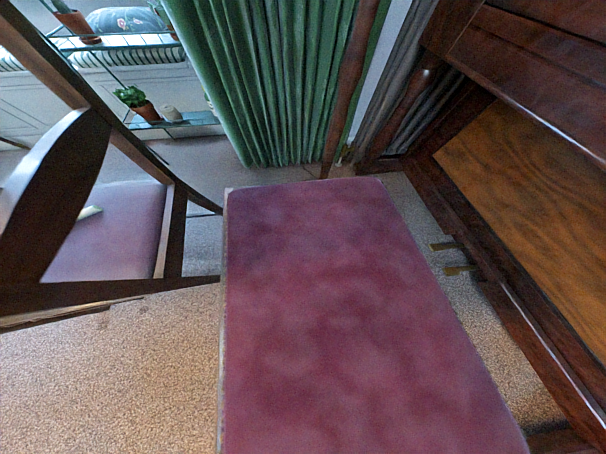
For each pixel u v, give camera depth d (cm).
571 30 22.4
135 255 33.6
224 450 17.6
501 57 29.2
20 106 88.2
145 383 55.8
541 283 49.5
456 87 59.1
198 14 42.9
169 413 52.4
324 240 27.4
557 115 24.6
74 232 35.5
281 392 18.9
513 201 52.3
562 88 23.8
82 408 53.0
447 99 63.2
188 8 40.3
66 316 54.0
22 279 14.7
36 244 15.6
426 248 78.1
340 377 19.4
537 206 47.4
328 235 27.8
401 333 21.4
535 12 25.0
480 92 55.6
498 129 52.7
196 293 69.0
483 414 18.2
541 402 53.4
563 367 46.6
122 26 66.8
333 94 66.4
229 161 105.8
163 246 36.1
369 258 25.7
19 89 80.8
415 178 85.6
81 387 55.3
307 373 19.5
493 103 52.7
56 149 18.0
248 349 20.8
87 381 56.0
